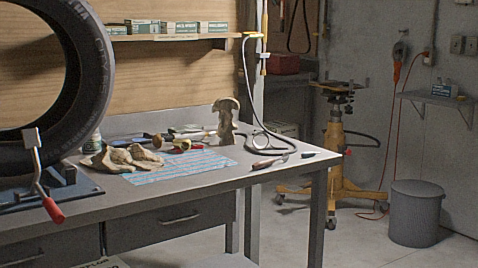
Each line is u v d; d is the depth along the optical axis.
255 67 2.425
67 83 1.706
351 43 3.831
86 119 1.593
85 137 1.611
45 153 1.540
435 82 3.299
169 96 2.268
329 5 3.961
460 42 3.073
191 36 2.122
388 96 3.619
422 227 3.070
